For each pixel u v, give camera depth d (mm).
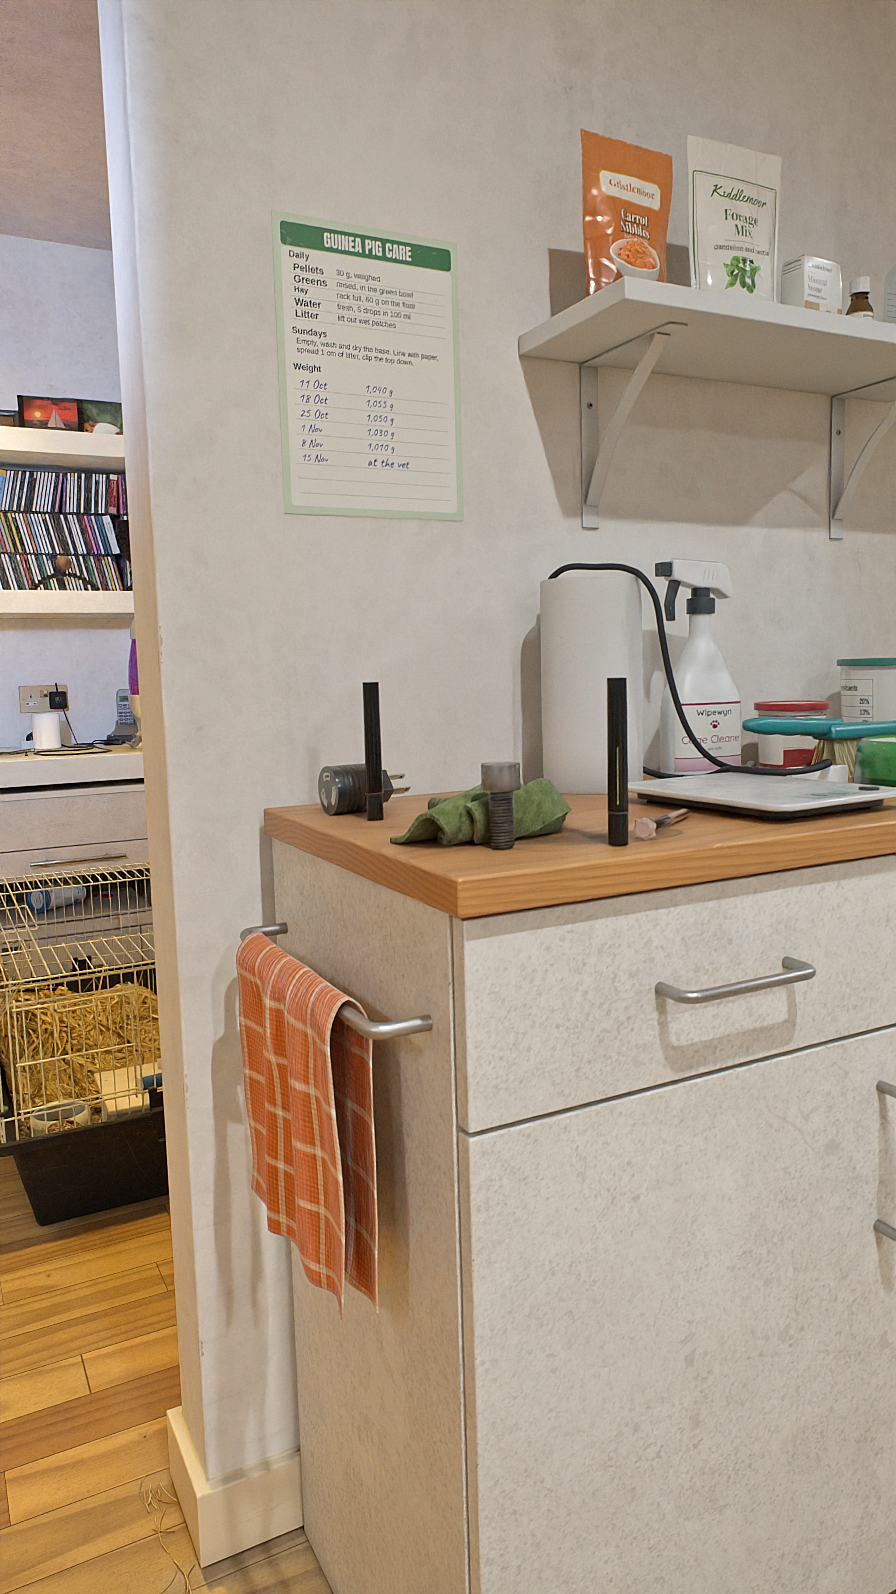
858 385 1350
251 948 969
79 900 3079
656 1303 820
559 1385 782
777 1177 869
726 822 896
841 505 1410
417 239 1113
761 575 1376
